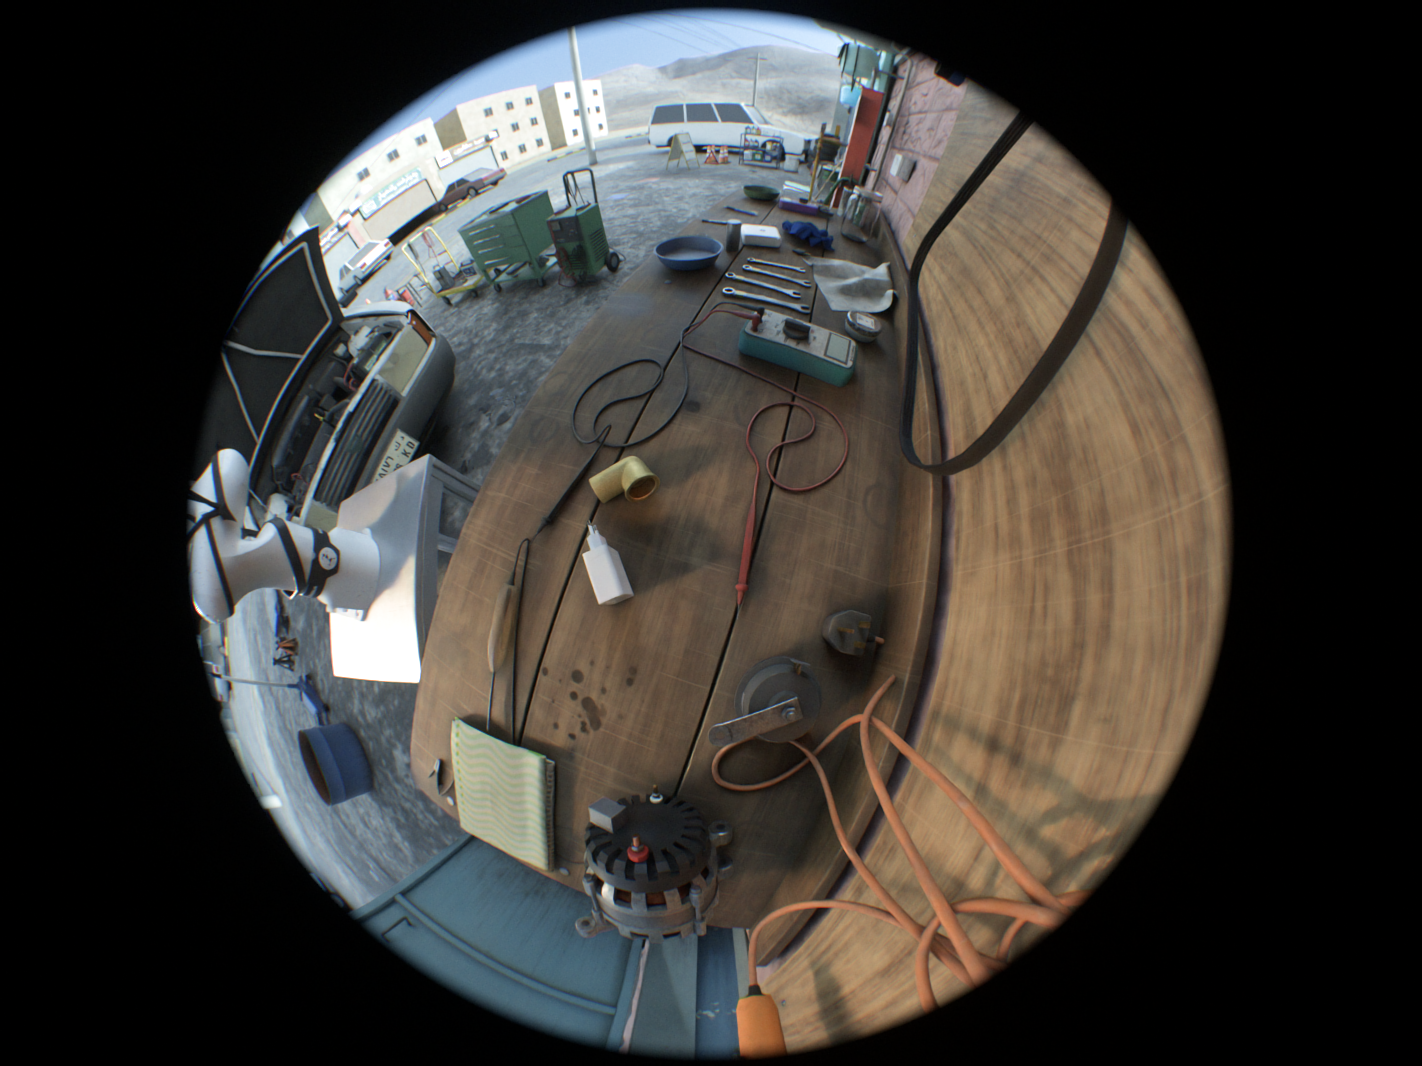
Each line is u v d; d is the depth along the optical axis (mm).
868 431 369
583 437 362
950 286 228
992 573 152
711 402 377
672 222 2149
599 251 1564
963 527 195
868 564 320
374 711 913
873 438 367
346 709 871
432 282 2199
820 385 389
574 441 360
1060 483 103
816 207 595
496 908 381
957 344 225
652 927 107
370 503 365
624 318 430
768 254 508
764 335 365
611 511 334
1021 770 71
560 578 313
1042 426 118
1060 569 96
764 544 325
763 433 364
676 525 330
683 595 310
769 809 244
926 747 150
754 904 197
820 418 373
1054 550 102
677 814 206
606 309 440
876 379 399
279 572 128
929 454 285
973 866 56
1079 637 72
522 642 292
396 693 971
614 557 291
